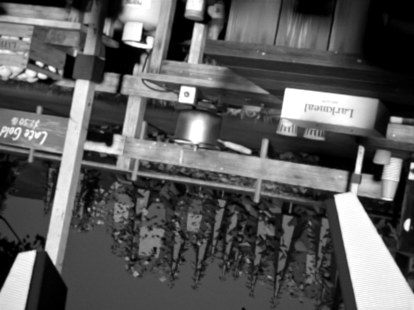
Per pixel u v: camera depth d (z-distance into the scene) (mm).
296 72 1865
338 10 1770
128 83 5822
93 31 1722
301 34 1796
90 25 1727
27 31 4625
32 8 4632
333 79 1871
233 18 1861
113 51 7214
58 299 152
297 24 1802
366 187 5107
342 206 142
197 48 4646
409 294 124
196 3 4295
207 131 4257
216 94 4309
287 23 1811
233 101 4489
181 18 5633
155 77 4176
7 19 4634
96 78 1721
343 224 138
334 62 1711
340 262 133
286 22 1812
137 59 5845
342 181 5168
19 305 141
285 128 4340
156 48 4224
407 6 1716
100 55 4755
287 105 2131
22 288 144
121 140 5792
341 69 1727
